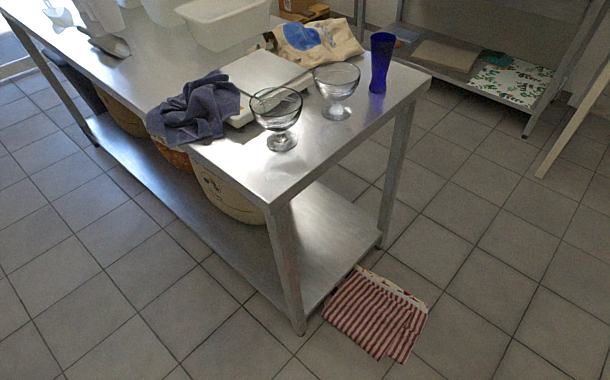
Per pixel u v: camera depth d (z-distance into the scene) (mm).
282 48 880
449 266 1505
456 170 1894
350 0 2948
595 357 1255
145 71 934
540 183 1829
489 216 1685
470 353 1267
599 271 1485
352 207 1519
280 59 871
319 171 707
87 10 1124
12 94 2411
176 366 1241
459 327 1330
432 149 2008
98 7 1029
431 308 1381
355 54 969
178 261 1525
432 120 2189
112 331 1323
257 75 820
